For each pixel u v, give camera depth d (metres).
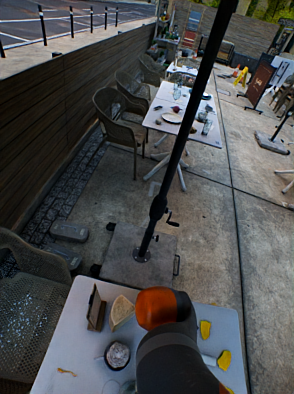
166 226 2.074
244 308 1.637
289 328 1.581
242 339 1.469
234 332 0.850
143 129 2.368
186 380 0.295
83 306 0.821
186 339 0.388
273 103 6.093
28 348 0.875
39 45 5.790
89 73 2.245
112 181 2.358
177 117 2.061
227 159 3.153
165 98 2.391
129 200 2.214
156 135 3.221
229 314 0.901
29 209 1.784
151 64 3.840
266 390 1.285
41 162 1.810
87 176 2.335
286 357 1.435
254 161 3.295
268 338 1.503
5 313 0.948
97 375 0.674
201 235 2.077
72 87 1.960
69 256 1.616
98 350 0.726
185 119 0.860
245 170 3.049
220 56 8.536
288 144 4.082
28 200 1.753
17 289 1.038
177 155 0.987
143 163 2.681
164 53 5.131
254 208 2.506
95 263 1.685
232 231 2.187
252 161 3.280
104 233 1.892
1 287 1.019
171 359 0.334
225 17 0.595
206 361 0.742
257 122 4.579
